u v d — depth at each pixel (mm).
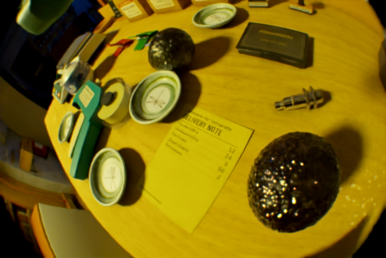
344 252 56
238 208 153
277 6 258
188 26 323
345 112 140
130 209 197
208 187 175
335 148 133
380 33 101
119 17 543
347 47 163
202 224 158
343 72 157
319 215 58
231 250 133
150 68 304
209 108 218
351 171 111
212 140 197
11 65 1862
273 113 182
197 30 303
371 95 121
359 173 103
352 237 64
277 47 198
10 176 583
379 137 97
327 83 164
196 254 142
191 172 190
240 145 181
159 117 213
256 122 186
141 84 260
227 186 168
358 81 140
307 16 220
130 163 229
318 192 58
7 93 880
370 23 121
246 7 287
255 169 89
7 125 869
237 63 231
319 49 186
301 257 94
